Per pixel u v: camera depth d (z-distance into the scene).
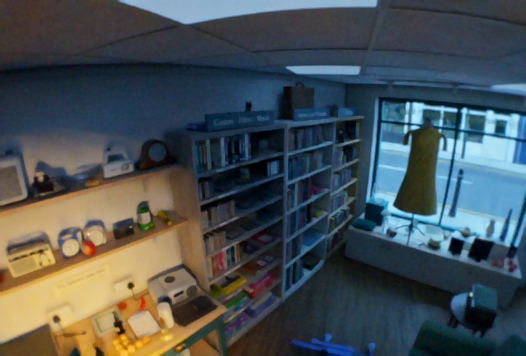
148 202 1.649
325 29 0.821
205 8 0.604
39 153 1.089
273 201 2.168
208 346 1.959
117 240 1.375
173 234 1.848
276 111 2.456
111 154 1.266
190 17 0.668
